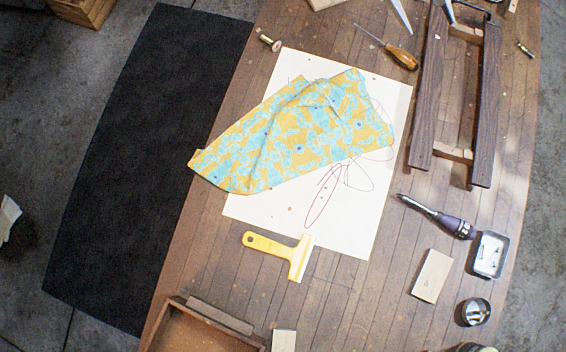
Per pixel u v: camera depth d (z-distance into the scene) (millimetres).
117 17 2000
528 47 987
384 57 971
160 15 1994
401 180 904
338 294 849
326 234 878
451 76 962
